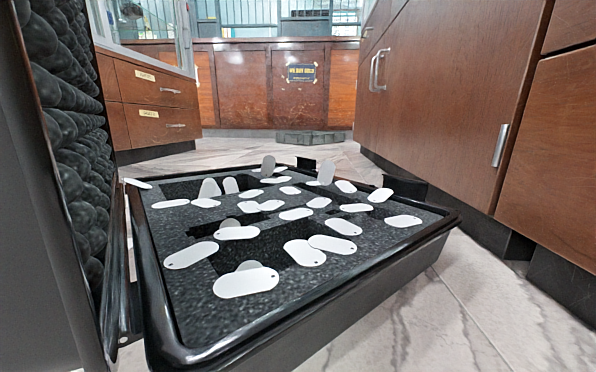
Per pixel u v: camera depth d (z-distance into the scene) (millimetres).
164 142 1162
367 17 1121
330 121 2532
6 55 52
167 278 184
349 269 182
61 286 68
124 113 919
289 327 135
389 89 736
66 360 80
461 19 368
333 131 2589
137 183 417
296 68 2396
